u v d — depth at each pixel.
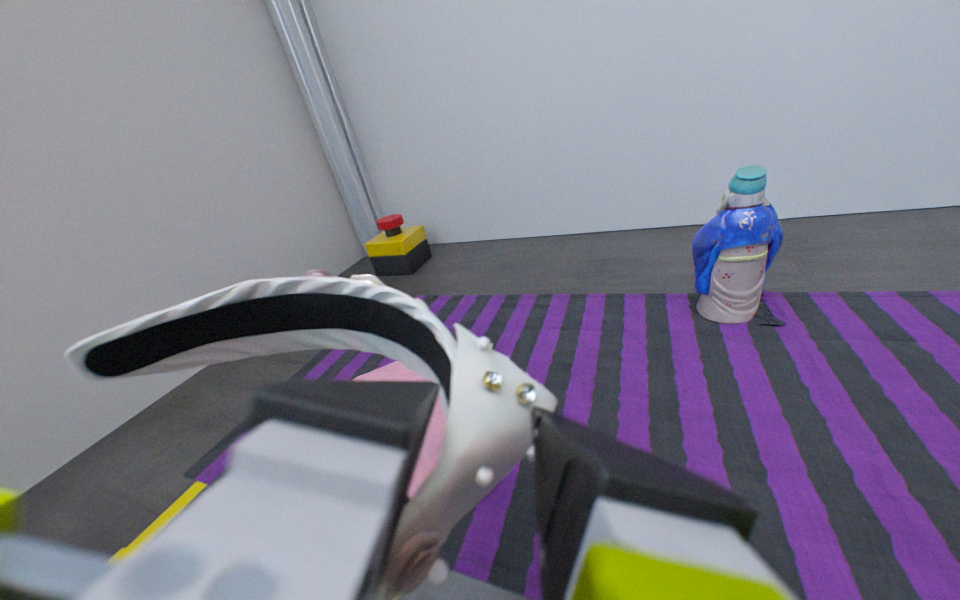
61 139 0.307
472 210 0.572
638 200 0.478
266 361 0.394
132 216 0.351
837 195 0.403
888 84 0.346
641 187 0.469
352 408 0.058
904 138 0.361
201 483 0.259
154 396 0.369
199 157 0.404
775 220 0.251
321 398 0.059
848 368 0.227
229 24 0.432
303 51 0.490
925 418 0.191
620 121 0.438
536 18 0.413
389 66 0.499
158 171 0.369
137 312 0.355
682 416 0.223
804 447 0.191
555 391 0.263
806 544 0.155
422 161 0.557
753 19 0.354
